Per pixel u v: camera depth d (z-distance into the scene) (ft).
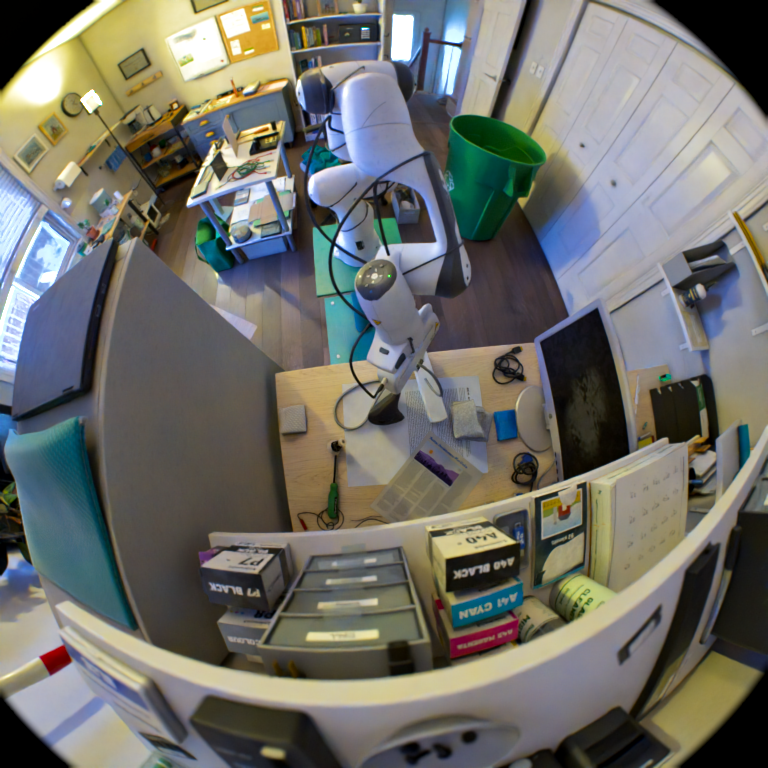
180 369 1.246
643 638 0.204
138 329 0.911
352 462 2.514
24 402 0.602
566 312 5.462
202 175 3.446
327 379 2.650
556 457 2.234
